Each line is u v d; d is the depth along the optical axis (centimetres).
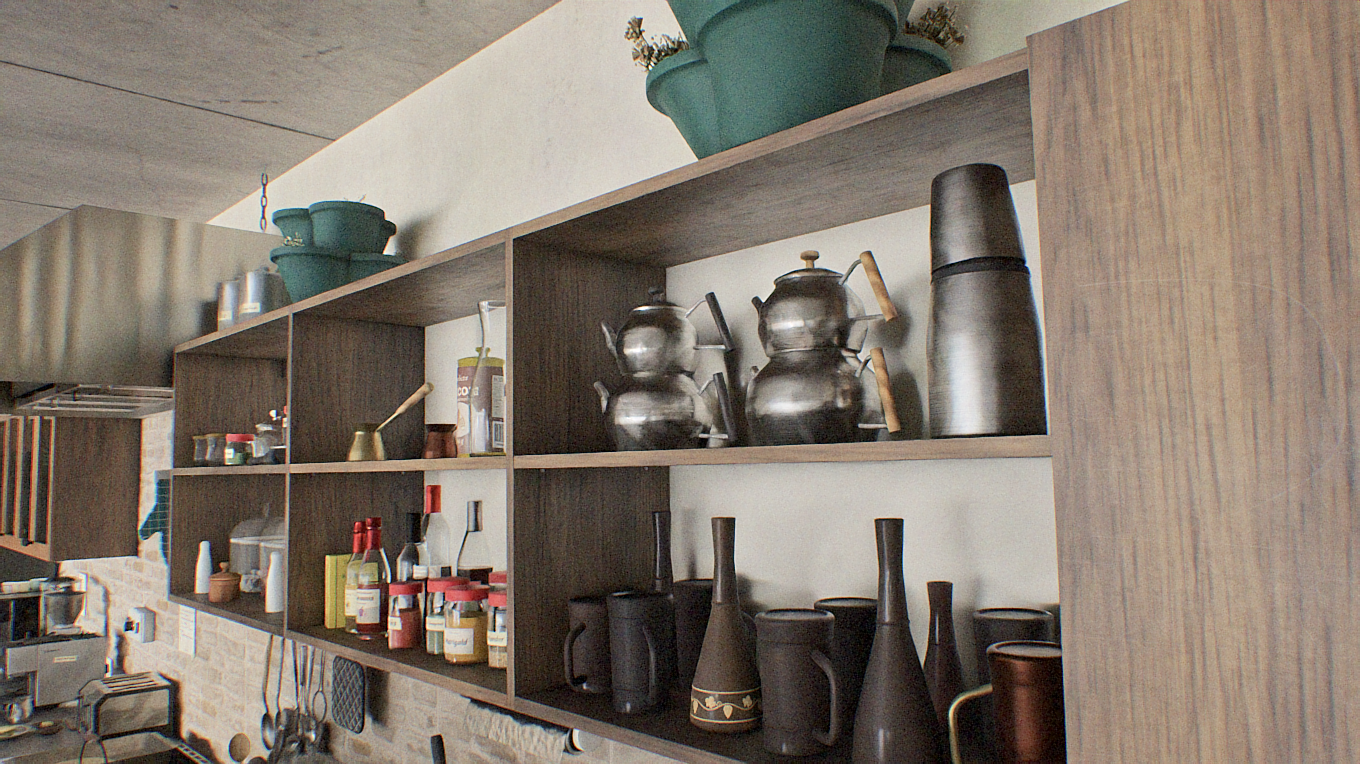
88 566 441.9
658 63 110.1
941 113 87.3
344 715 216.1
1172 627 65.2
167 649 342.9
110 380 239.0
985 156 99.9
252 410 259.0
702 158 110.2
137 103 226.9
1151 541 66.6
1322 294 59.7
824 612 103.0
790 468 132.5
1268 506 61.3
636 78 164.9
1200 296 65.1
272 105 230.9
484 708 158.3
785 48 94.3
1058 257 72.7
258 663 277.2
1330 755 57.9
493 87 199.2
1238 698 61.9
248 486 256.5
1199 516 64.4
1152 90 68.1
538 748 145.1
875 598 121.2
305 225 203.2
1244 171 63.4
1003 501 109.2
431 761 202.2
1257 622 61.4
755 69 96.4
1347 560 57.9
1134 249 68.5
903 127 90.8
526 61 190.5
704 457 102.4
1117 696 67.7
